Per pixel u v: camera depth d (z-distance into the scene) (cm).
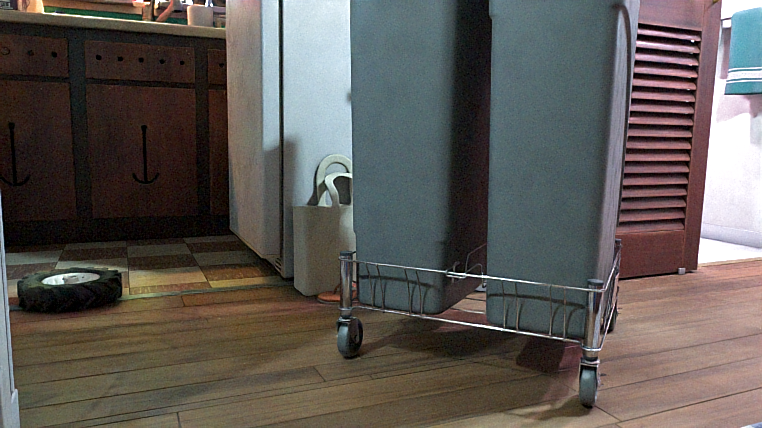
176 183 253.5
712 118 277.9
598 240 101.1
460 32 108.2
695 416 100.2
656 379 115.4
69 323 142.4
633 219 194.3
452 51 107.3
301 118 177.4
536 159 101.8
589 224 100.2
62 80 232.8
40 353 123.0
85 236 243.6
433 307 115.4
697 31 195.9
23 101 226.7
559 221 101.7
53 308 150.4
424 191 112.1
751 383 114.3
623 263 194.8
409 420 96.9
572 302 103.1
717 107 275.4
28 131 228.7
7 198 228.8
